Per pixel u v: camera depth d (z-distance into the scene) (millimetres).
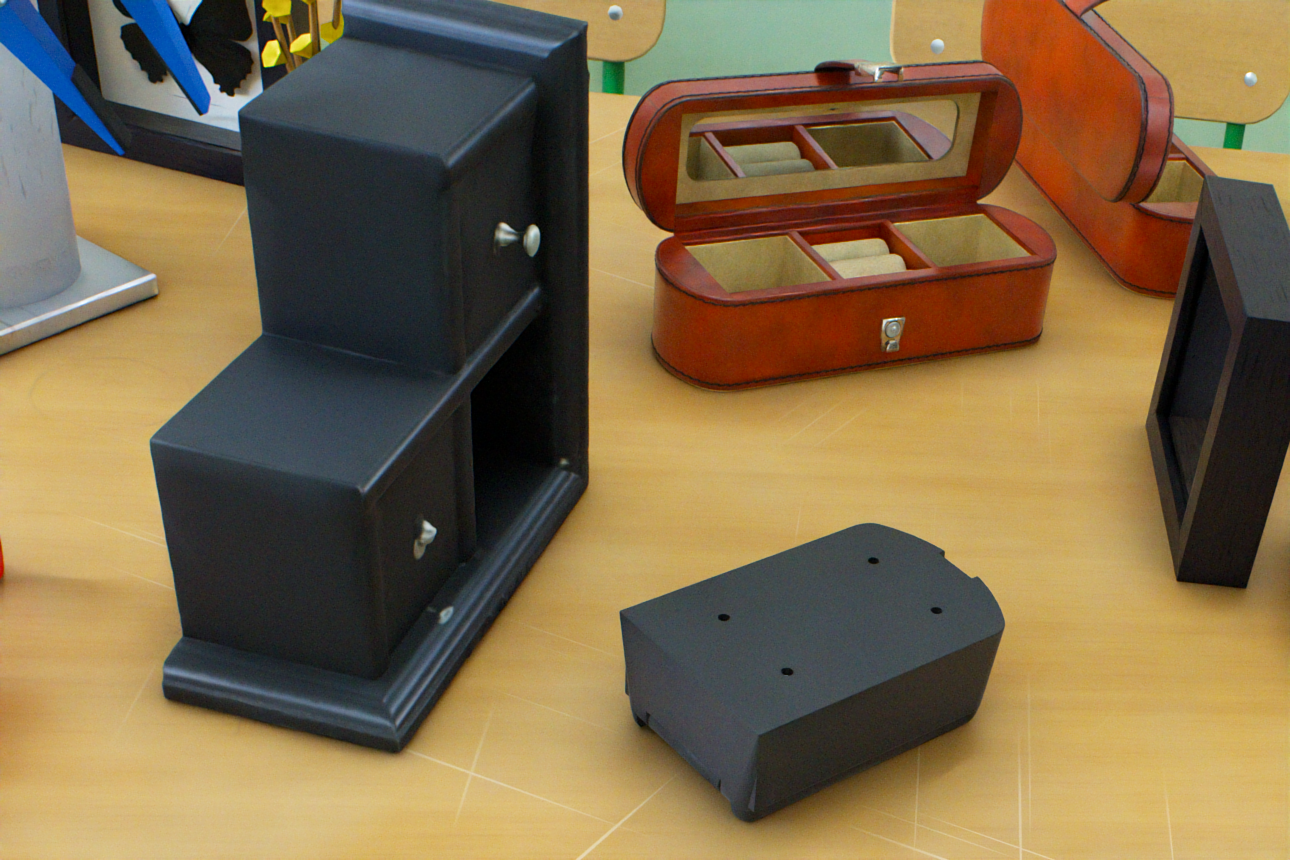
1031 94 1283
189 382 1000
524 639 888
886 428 1079
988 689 917
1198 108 1677
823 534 991
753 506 1000
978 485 1050
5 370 980
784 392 1090
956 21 1604
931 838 832
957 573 878
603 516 971
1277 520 1074
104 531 896
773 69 2404
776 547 975
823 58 2405
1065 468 1078
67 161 1153
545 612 905
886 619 844
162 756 793
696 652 807
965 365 1147
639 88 2391
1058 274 1257
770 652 814
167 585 875
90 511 906
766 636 822
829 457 1047
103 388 983
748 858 805
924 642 836
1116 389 1155
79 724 799
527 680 867
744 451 1037
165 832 762
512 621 896
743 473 1021
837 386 1104
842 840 822
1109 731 908
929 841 831
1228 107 1681
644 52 1569
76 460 934
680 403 1063
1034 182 1349
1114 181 1198
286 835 771
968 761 875
